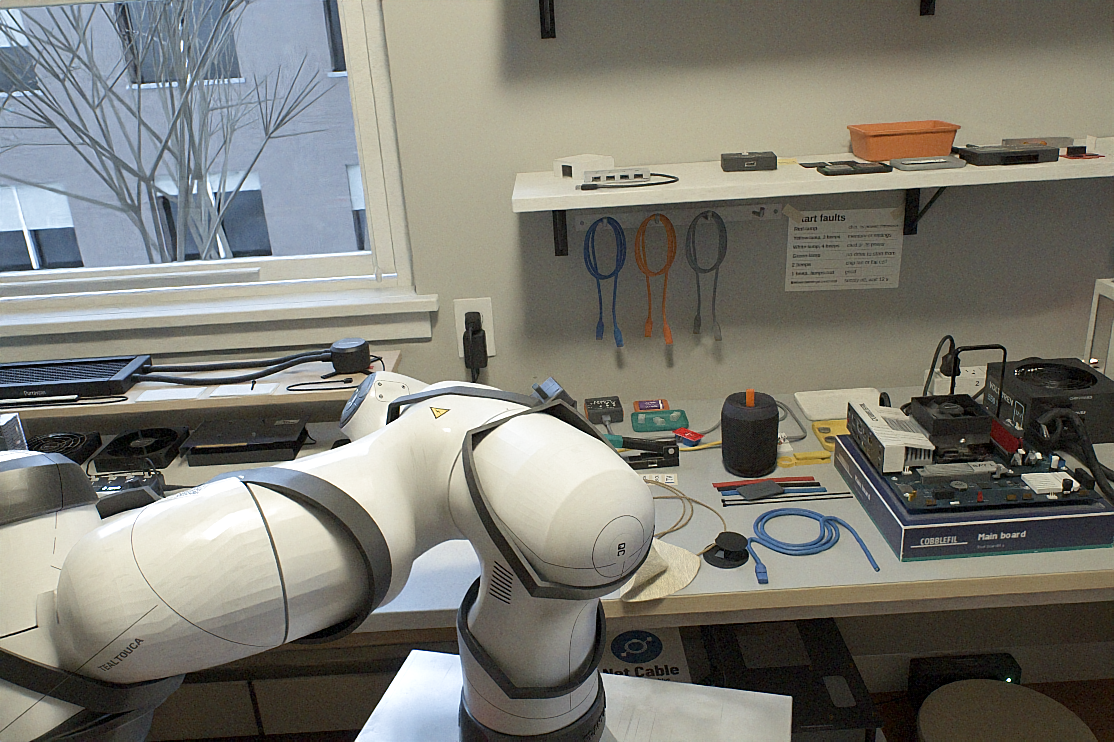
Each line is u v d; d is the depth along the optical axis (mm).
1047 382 1449
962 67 1558
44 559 547
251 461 1537
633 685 954
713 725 894
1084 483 1175
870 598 1128
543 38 1521
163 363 1720
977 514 1157
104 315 1672
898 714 1956
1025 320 1723
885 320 1717
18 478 551
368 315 1682
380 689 1916
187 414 1758
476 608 669
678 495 1340
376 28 1580
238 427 1584
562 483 583
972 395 1630
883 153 1484
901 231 1656
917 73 1560
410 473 634
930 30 1536
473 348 1679
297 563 539
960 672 1928
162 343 1694
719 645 1541
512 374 1742
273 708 1928
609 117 1576
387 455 611
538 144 1590
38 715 528
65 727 530
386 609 1128
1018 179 1378
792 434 1523
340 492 564
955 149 1528
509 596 632
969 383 1623
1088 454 1250
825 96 1571
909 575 1131
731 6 1517
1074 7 1527
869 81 1563
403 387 945
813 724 1519
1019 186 1632
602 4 1512
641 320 1708
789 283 1687
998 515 1152
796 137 1594
